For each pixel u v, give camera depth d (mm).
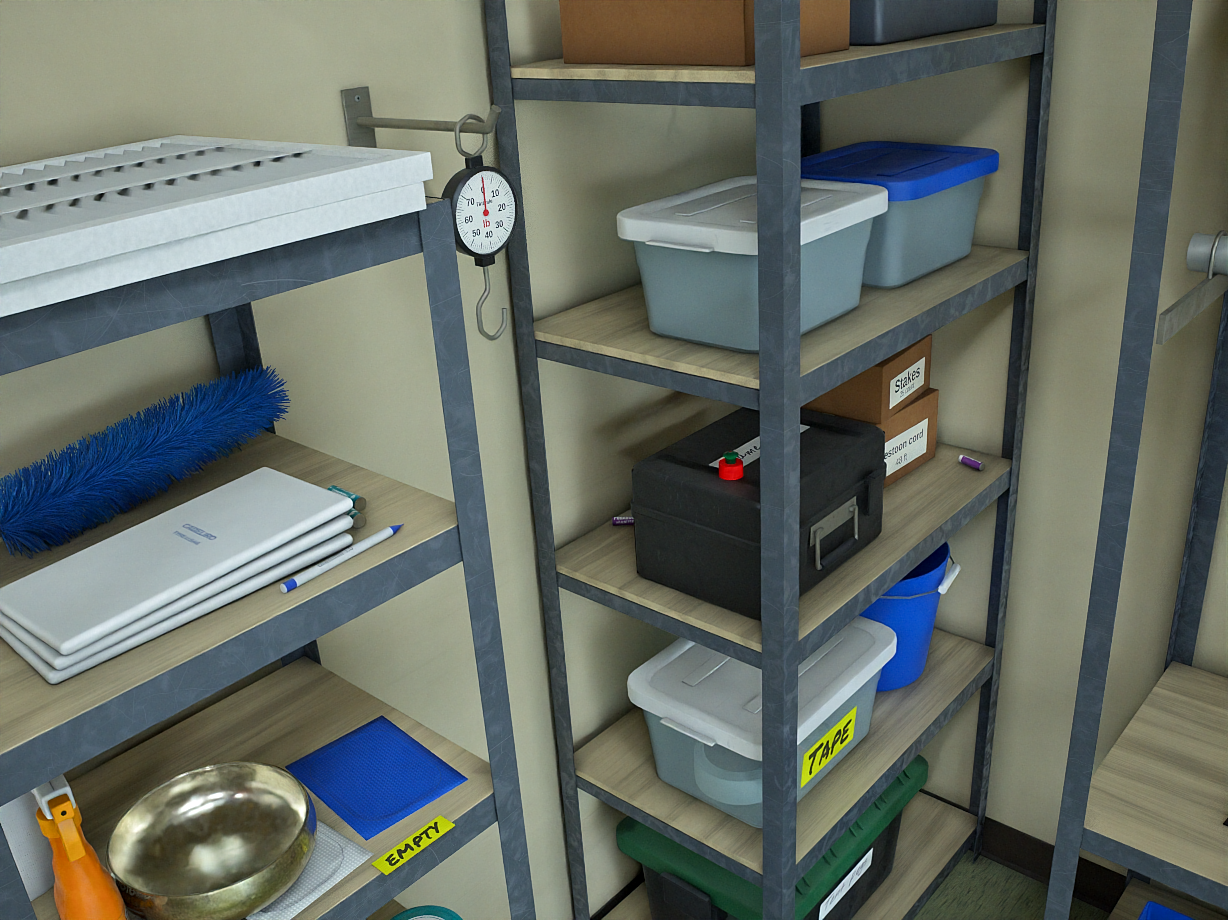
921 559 1785
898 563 1722
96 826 1180
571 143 1660
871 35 1467
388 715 1335
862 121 1998
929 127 1919
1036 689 2159
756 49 1219
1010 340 1954
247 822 1162
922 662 2095
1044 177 1816
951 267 1800
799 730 1681
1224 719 1778
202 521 1013
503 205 1298
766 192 1274
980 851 2376
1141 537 1914
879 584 1687
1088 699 1508
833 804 1811
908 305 1624
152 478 1144
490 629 1134
